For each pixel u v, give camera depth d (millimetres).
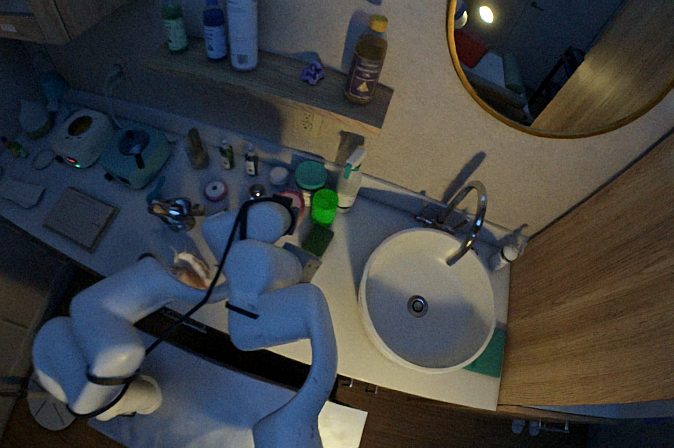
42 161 871
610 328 524
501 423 1588
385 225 1013
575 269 701
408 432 1501
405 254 934
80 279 1515
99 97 942
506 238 1001
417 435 1500
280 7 566
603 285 587
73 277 1508
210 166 995
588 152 627
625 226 566
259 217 507
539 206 844
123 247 812
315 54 653
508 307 958
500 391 817
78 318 340
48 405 1124
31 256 1161
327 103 614
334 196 899
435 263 945
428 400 1250
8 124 844
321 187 920
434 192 949
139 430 747
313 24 587
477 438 1529
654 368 384
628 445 1265
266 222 509
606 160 622
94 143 868
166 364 862
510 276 1013
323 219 917
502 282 997
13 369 1086
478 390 814
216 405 840
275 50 667
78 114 880
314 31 602
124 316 383
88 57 791
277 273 410
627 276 523
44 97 977
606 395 464
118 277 395
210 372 883
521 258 981
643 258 492
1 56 696
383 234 996
